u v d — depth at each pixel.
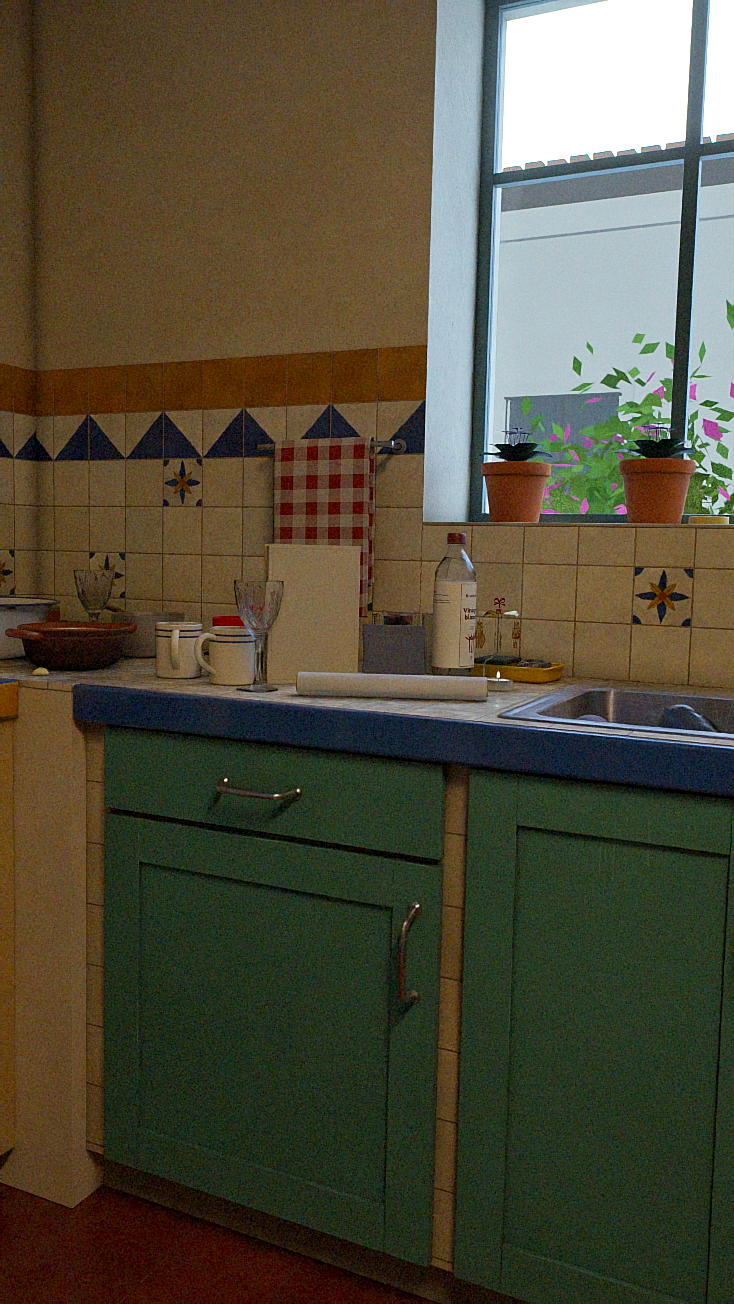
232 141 2.227
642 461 1.949
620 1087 1.397
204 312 2.288
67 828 1.754
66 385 2.464
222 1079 1.678
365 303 2.122
